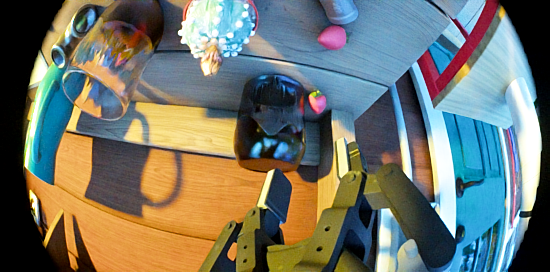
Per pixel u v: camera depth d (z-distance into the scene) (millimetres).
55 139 145
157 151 325
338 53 203
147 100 295
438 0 104
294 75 243
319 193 316
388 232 333
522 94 110
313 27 173
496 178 559
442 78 250
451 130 524
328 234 74
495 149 643
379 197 89
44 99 94
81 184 260
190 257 278
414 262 52
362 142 422
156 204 300
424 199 62
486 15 93
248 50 206
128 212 281
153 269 253
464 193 452
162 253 268
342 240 72
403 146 385
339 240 71
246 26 119
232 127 318
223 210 323
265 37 189
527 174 98
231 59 219
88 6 84
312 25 171
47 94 99
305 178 365
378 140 432
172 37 179
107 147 300
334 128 299
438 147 434
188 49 200
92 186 269
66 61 95
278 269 80
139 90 267
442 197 385
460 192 435
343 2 121
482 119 276
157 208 298
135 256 251
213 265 103
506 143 762
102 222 249
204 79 253
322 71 233
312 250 72
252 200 337
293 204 349
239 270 83
